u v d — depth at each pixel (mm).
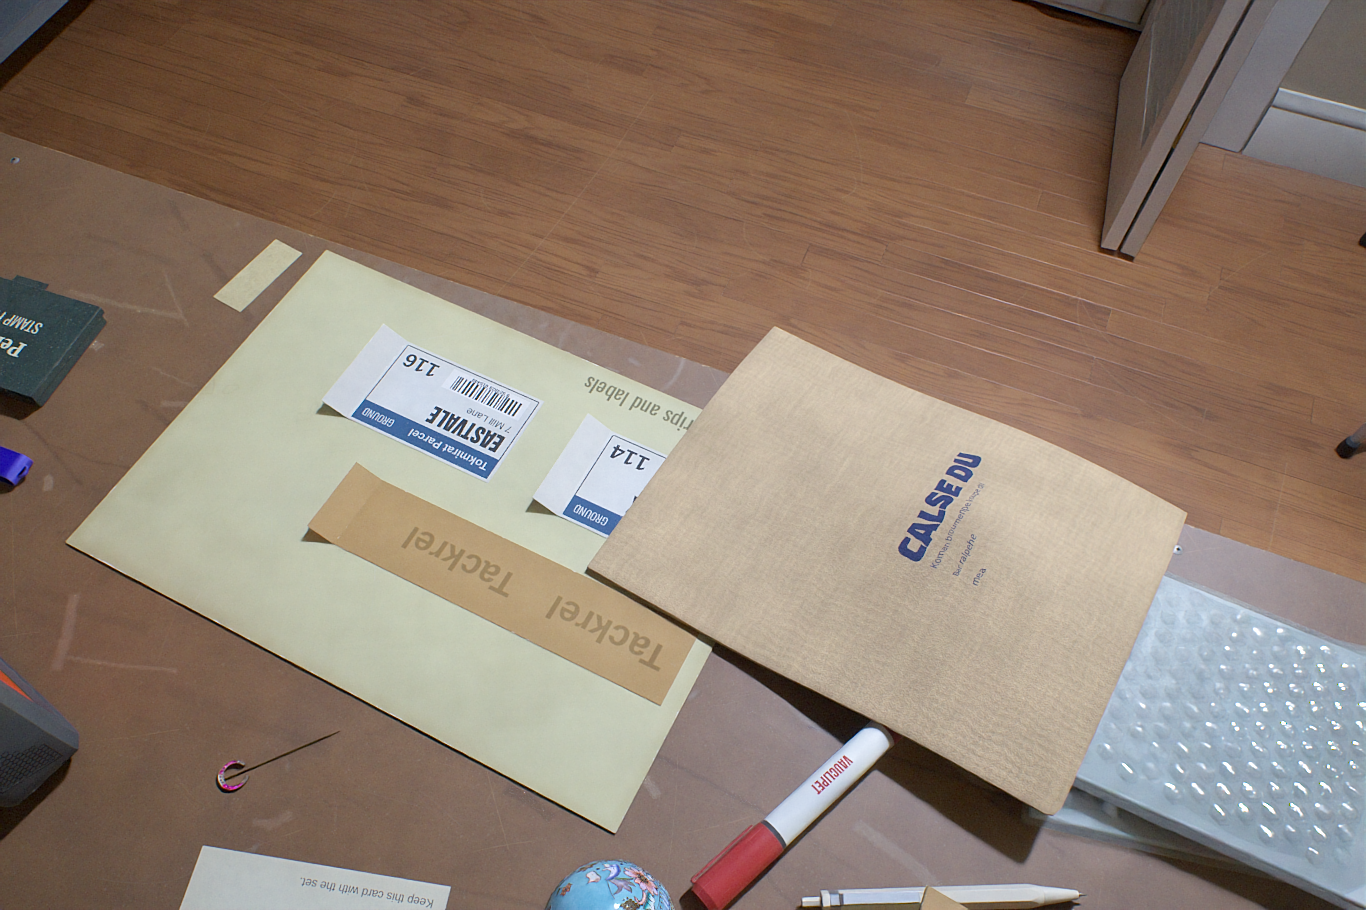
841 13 2190
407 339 688
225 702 569
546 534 619
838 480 625
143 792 545
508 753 556
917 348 1767
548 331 695
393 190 1928
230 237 731
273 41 2123
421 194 1924
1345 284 1849
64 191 750
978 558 570
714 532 615
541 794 547
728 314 1797
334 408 655
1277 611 604
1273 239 1899
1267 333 1794
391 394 666
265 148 1975
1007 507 589
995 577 564
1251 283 1847
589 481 637
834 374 682
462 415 659
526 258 1852
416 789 548
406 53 2111
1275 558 621
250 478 635
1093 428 1694
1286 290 1841
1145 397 1725
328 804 544
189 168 1948
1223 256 1877
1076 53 2139
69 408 660
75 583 602
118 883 523
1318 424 1704
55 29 2132
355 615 593
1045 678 542
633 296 1814
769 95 2065
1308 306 1824
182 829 536
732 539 612
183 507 625
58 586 601
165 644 585
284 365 676
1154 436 1688
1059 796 521
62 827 536
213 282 711
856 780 546
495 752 556
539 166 1962
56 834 534
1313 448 1681
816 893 526
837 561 594
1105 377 1744
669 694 573
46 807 541
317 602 596
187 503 626
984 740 535
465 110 2033
